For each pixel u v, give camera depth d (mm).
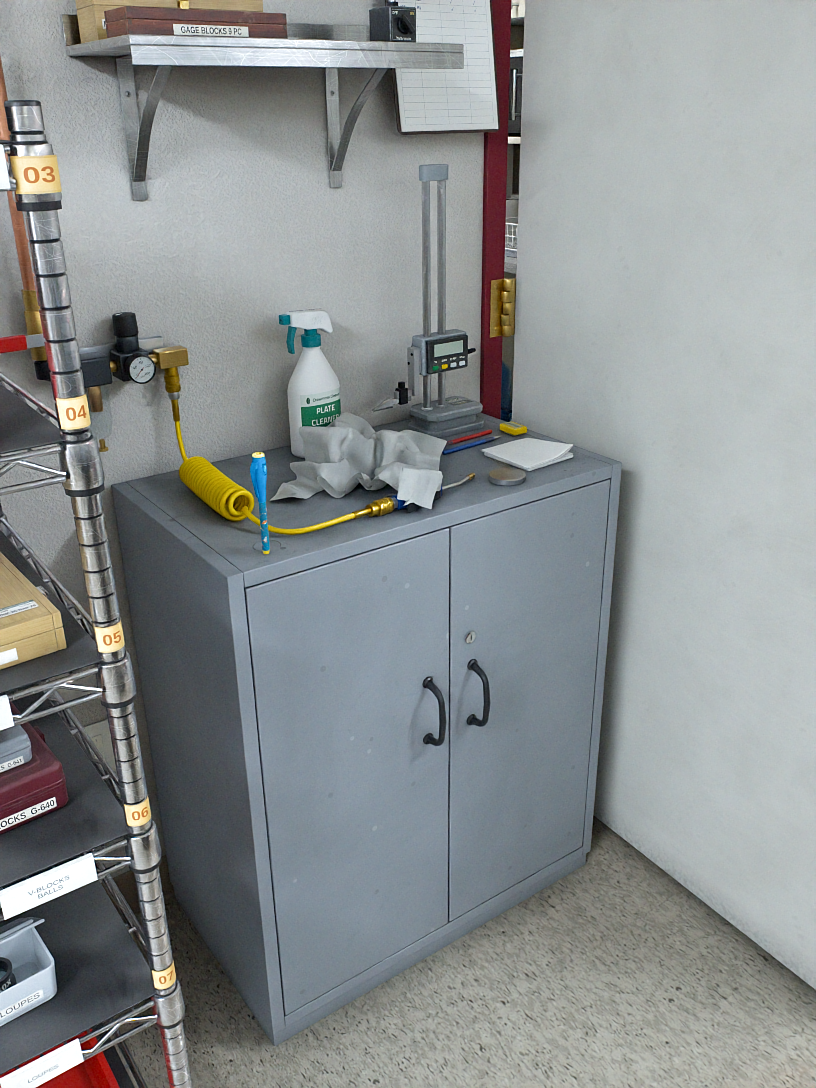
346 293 1758
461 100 1705
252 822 1444
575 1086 1576
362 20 1606
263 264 1646
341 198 1690
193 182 1531
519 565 1601
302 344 1655
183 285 1576
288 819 1484
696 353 1609
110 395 1565
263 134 1571
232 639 1316
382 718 1531
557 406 1933
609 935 1863
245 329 1666
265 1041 1661
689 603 1758
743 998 1727
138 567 1592
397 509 1476
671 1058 1620
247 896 1551
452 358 1782
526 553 1601
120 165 1458
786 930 1748
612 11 1587
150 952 1034
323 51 1322
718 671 1738
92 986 1070
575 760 1878
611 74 1620
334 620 1407
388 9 1460
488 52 1718
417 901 1736
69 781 1044
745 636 1665
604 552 1720
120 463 1613
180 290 1576
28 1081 986
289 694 1404
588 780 1928
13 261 1415
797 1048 1633
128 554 1621
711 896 1895
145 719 1807
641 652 1897
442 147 1775
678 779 1895
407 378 1901
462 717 1643
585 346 1826
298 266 1685
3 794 953
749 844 1775
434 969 1795
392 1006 1723
